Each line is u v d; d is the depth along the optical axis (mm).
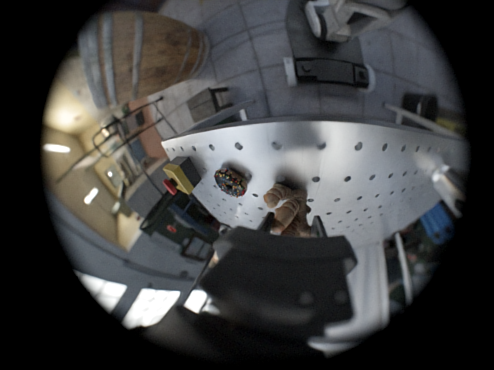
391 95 262
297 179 142
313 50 333
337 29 105
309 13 134
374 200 106
